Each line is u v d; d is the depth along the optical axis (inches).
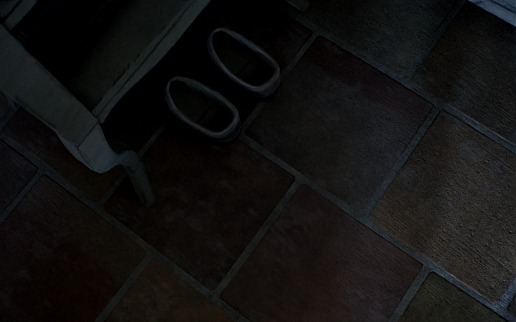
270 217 35.22
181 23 25.90
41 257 35.25
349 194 35.31
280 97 37.45
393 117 36.60
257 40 38.79
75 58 24.48
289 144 36.48
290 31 38.84
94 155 25.18
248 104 37.44
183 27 26.31
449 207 34.70
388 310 33.17
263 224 35.11
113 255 35.03
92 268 34.87
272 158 36.33
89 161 25.11
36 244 35.51
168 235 35.22
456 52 37.70
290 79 37.78
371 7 39.04
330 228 34.76
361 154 36.01
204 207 35.60
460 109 36.51
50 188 36.55
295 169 36.03
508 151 35.50
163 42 25.50
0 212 36.29
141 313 33.91
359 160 35.90
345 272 33.94
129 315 33.92
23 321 34.17
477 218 34.41
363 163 35.83
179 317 33.72
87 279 34.68
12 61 17.46
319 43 38.44
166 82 34.82
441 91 36.95
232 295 33.93
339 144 36.28
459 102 36.65
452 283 33.43
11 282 34.90
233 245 34.80
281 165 36.16
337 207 35.12
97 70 24.25
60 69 23.80
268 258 34.44
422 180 35.29
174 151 36.80
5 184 36.82
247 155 36.42
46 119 20.87
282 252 34.50
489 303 32.99
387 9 38.93
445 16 38.52
